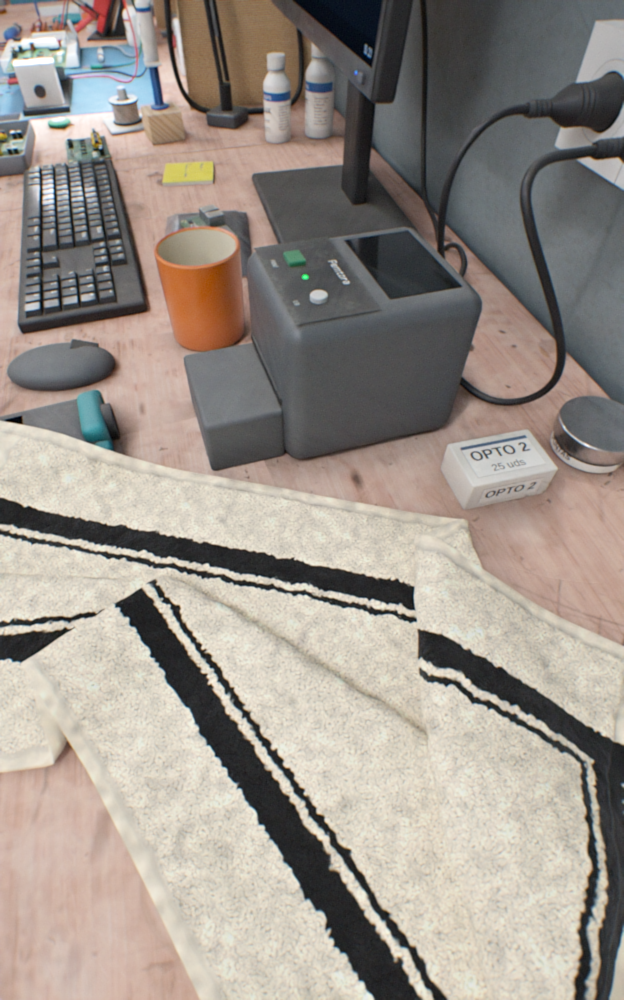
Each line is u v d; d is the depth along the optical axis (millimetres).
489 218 634
